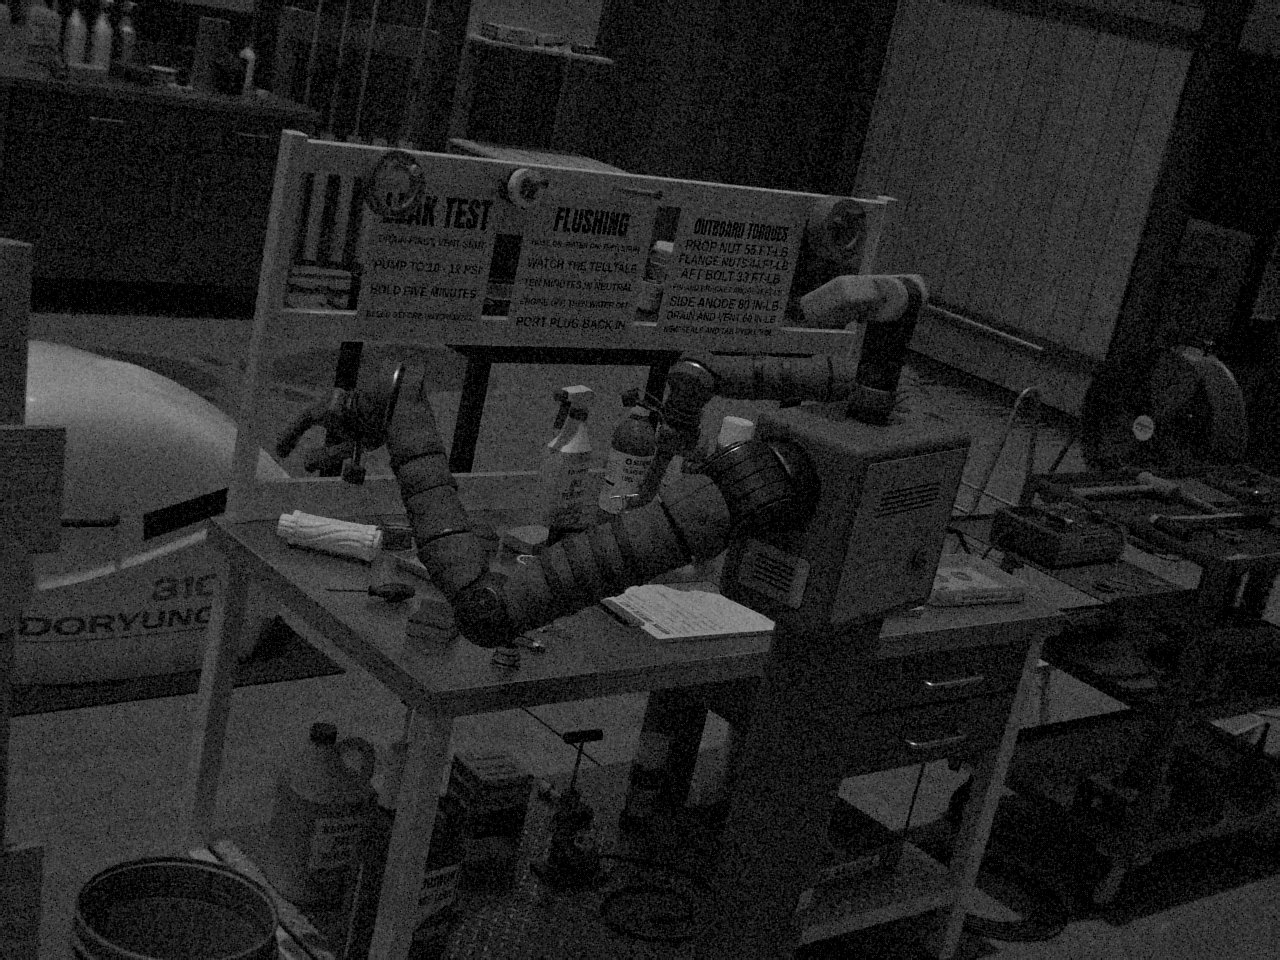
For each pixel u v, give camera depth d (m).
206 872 2.912
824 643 2.578
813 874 2.718
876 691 3.340
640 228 3.459
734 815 2.705
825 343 3.899
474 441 4.652
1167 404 7.481
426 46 8.556
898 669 3.359
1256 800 4.600
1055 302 9.576
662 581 3.295
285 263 3.000
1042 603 3.649
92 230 7.244
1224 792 4.586
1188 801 4.491
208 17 7.783
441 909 3.055
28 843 2.541
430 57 8.591
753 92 10.262
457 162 3.149
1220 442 7.242
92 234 7.250
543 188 3.130
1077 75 9.428
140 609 4.235
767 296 3.737
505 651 2.761
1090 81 9.369
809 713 2.607
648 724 3.788
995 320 9.860
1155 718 4.044
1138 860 4.118
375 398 2.487
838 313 2.469
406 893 2.764
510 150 8.859
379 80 8.733
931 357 10.215
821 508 2.448
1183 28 8.889
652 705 3.777
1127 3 9.191
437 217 3.160
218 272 7.659
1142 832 4.084
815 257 10.823
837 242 3.743
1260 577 4.747
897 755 3.453
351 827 3.146
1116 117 9.260
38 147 6.992
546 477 3.360
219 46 7.757
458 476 3.398
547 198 3.296
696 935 3.328
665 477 3.550
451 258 3.209
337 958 3.028
